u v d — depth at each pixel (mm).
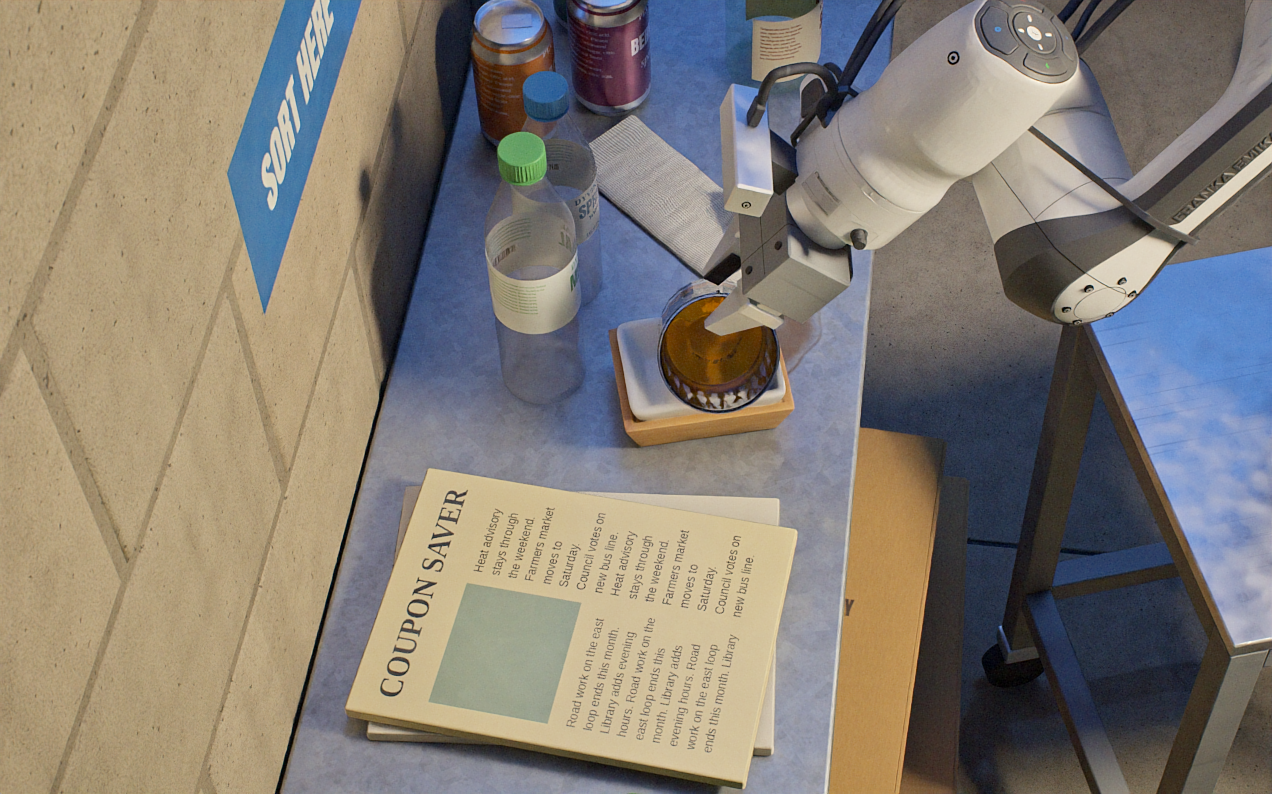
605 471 1532
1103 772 2090
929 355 2679
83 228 964
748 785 1376
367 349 1533
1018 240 1311
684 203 1681
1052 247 1291
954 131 1278
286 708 1395
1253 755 2326
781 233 1374
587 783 1379
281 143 1255
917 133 1287
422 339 1612
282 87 1248
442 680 1401
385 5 1504
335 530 1485
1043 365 2665
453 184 1711
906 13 3067
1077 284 1299
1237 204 2823
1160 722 2353
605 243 1668
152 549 1097
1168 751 2331
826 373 1583
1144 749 2333
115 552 1048
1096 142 1322
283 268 1296
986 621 2437
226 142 1164
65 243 946
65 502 971
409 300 1637
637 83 1726
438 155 1725
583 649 1413
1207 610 1688
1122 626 2429
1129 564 2237
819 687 1419
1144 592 2456
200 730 1208
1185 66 2985
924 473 2042
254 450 1267
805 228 1374
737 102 1352
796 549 1487
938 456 2054
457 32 1760
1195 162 1255
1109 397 1829
